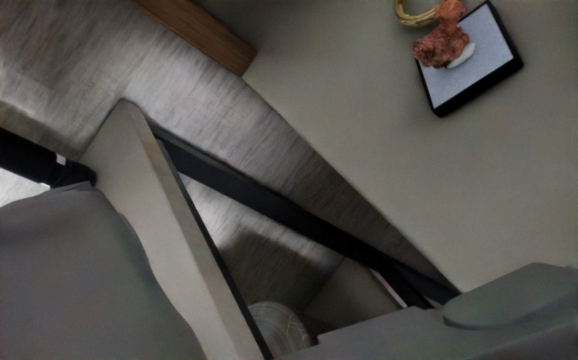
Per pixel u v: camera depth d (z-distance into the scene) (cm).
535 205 15.4
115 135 42.6
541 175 15.6
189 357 6.7
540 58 17.3
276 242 61.0
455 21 17.8
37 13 41.4
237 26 34.8
